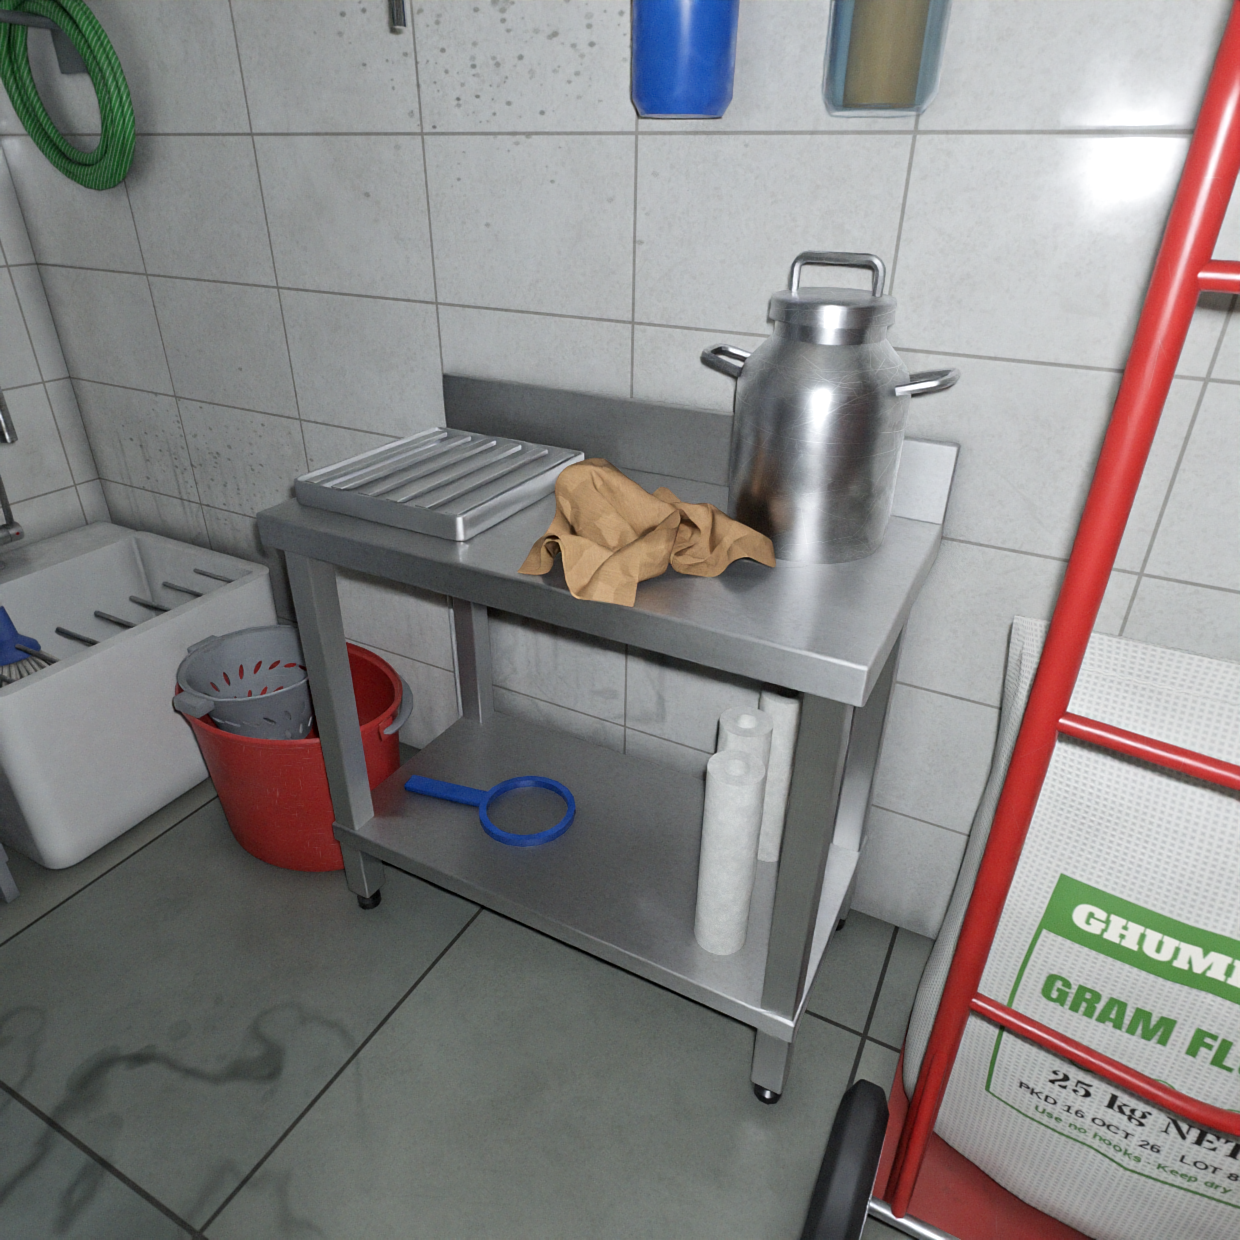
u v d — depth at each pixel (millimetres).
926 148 811
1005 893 655
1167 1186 764
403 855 1119
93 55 1181
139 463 1616
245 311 1320
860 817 1107
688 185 929
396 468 1009
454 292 1127
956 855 1128
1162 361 466
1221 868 665
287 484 1443
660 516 840
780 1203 895
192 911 1233
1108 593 902
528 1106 984
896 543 892
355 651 1393
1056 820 726
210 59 1153
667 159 928
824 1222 727
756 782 869
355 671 1404
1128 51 715
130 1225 869
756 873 1097
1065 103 749
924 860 1156
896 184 836
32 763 1207
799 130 856
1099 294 796
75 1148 935
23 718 1178
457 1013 1091
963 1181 910
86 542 1614
